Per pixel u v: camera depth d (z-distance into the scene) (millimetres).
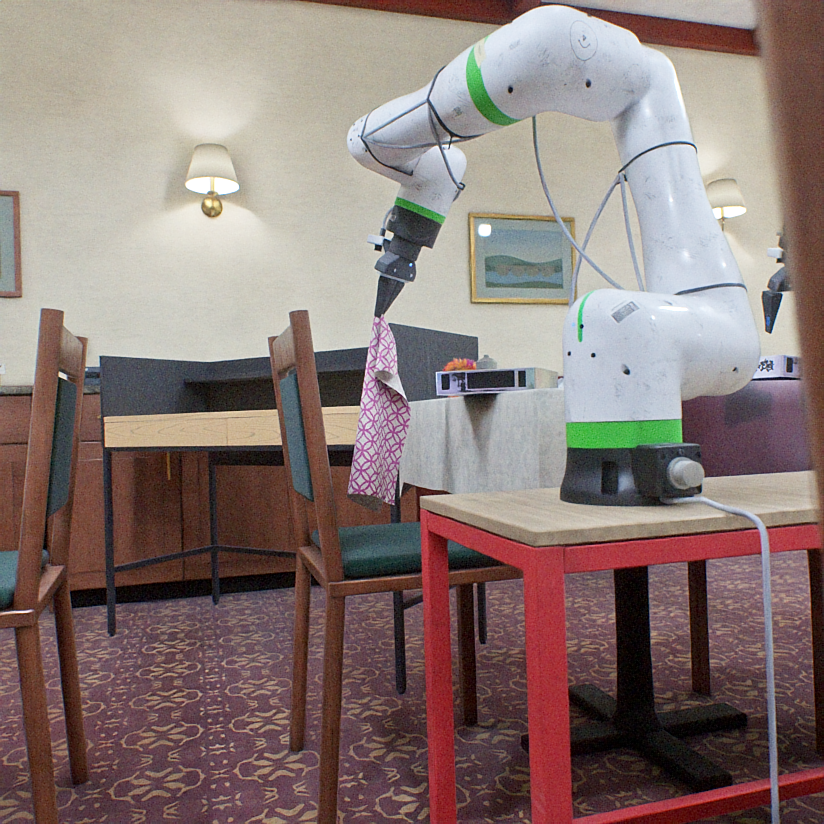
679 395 875
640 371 843
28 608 1140
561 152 4065
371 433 1448
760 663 2077
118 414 2606
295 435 1415
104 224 3417
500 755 1568
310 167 3684
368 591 1274
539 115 4034
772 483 1031
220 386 2936
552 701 685
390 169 1347
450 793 988
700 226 995
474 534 830
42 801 1139
